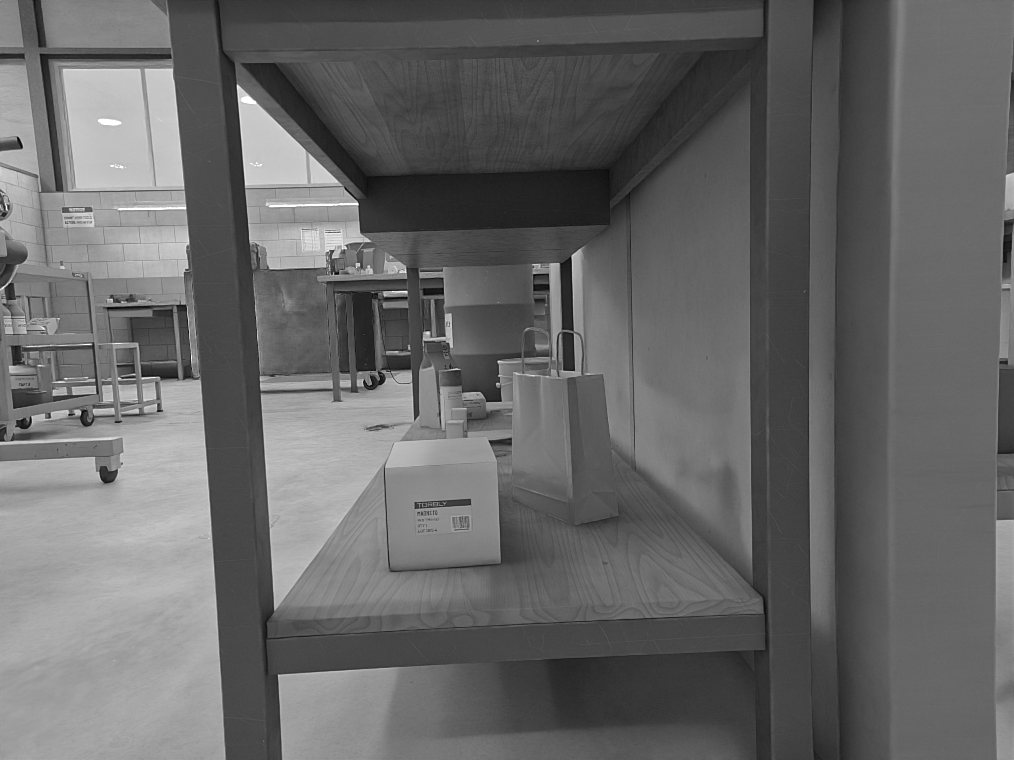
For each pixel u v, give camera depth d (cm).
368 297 555.7
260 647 70.5
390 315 835.8
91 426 404.0
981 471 63.9
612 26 67.0
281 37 66.2
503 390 287.0
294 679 102.4
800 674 72.5
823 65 73.3
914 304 62.4
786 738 73.0
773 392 69.8
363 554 90.6
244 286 69.0
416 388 254.4
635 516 103.1
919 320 62.5
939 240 62.0
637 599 72.9
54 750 88.5
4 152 821.3
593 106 108.8
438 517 83.6
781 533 71.1
